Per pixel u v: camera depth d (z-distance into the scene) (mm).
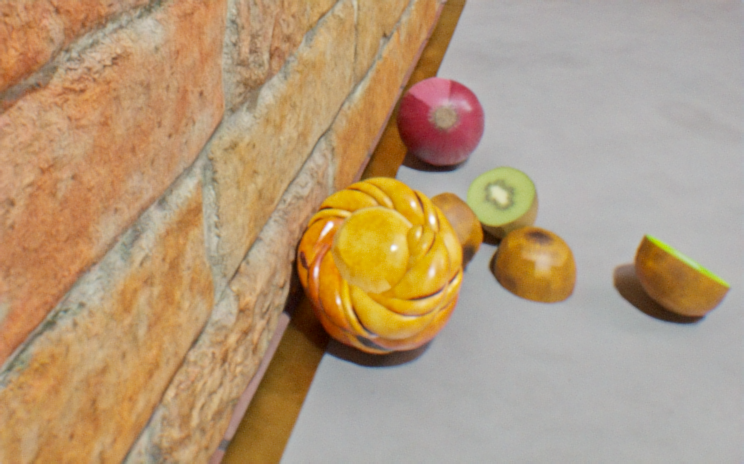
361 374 417
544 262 468
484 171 624
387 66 692
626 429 380
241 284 380
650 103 743
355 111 587
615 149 656
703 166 626
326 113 499
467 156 616
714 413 389
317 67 466
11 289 206
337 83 518
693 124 699
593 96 761
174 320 303
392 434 379
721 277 491
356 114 590
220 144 343
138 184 268
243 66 351
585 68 831
